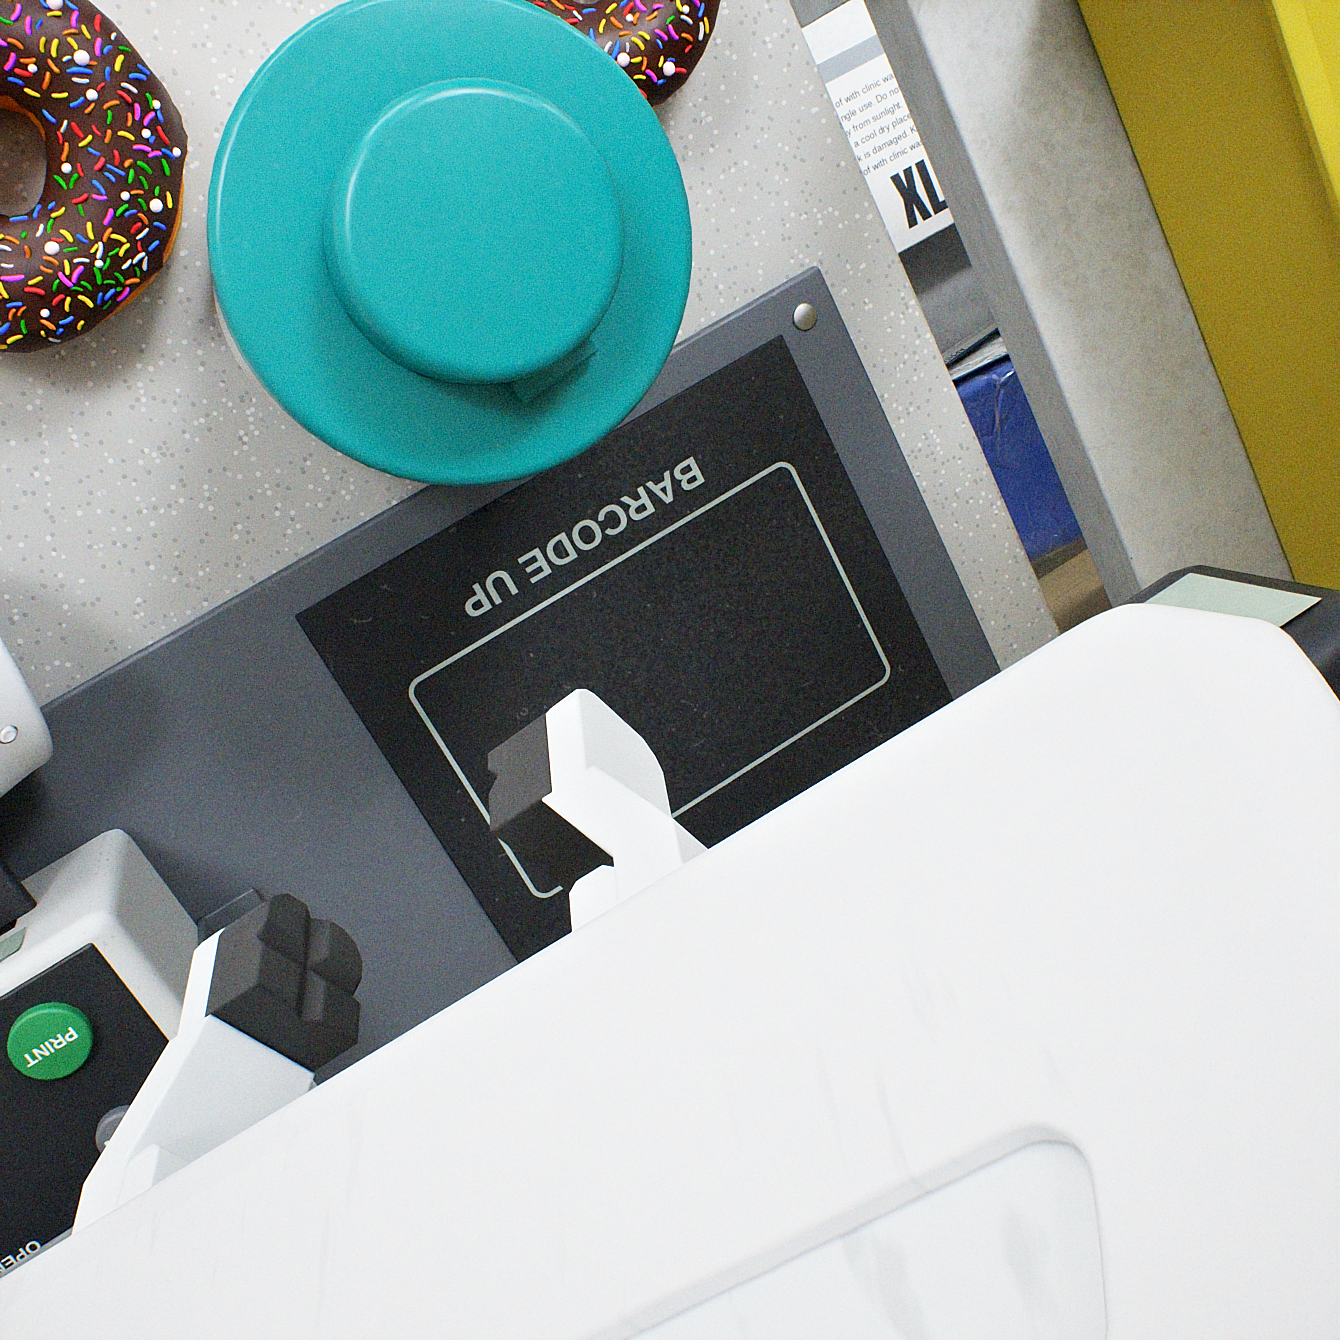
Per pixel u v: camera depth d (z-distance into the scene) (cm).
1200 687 9.7
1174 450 56.2
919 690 53.9
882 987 9.9
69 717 44.6
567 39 30.3
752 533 50.4
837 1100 9.5
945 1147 8.8
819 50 86.9
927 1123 9.0
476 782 49.1
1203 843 8.9
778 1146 9.6
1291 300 48.9
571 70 30.4
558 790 15.5
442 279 28.1
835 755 53.3
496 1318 10.2
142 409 44.0
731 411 49.2
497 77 30.0
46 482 43.5
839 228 49.9
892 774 11.1
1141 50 48.7
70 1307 13.7
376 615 46.8
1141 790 9.5
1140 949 8.8
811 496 50.8
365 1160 12.2
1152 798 9.4
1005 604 55.2
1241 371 53.9
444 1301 10.7
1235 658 9.7
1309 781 8.8
